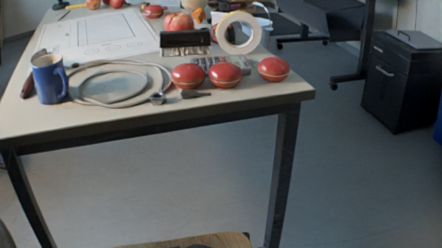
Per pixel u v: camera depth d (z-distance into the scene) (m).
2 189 1.538
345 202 1.549
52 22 1.408
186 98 0.778
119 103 0.764
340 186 1.645
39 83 0.726
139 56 1.002
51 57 0.774
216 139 1.986
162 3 1.580
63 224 1.398
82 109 0.741
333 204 1.541
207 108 0.765
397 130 1.972
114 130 0.720
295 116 0.879
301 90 0.824
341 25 2.570
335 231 1.400
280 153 0.929
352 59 3.073
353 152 1.879
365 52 2.435
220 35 0.974
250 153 1.878
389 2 2.562
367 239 1.345
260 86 0.838
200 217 1.485
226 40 0.991
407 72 1.783
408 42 1.828
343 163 1.798
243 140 1.980
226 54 1.012
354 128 2.088
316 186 1.651
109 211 1.493
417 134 2.025
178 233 1.404
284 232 1.409
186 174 1.728
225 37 1.049
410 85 1.832
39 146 0.706
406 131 2.056
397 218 1.431
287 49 3.227
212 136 2.011
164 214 1.494
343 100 2.394
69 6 1.600
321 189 1.631
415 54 1.735
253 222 1.461
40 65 0.765
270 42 3.383
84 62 0.940
